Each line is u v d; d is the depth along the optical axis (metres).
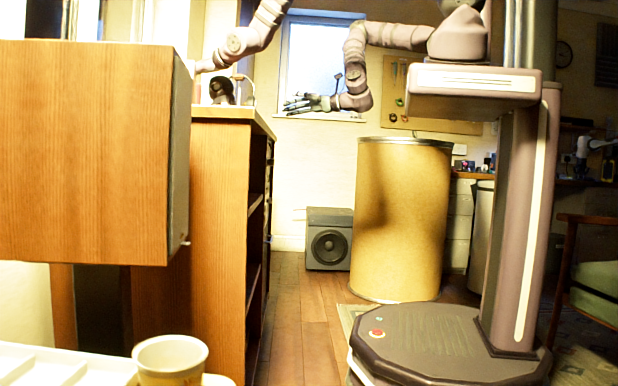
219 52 1.029
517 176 0.955
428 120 3.196
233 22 2.172
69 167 0.493
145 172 0.513
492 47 3.186
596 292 1.322
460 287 2.435
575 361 1.438
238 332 0.824
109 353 0.591
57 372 0.399
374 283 2.125
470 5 0.830
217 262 0.806
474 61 0.876
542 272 0.953
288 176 3.199
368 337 1.100
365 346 1.045
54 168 0.489
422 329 1.162
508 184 1.006
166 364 0.393
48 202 0.492
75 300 0.573
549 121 0.913
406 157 2.009
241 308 0.819
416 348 1.033
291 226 3.242
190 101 0.658
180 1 1.831
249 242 1.320
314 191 3.224
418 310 1.327
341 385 1.281
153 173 0.515
